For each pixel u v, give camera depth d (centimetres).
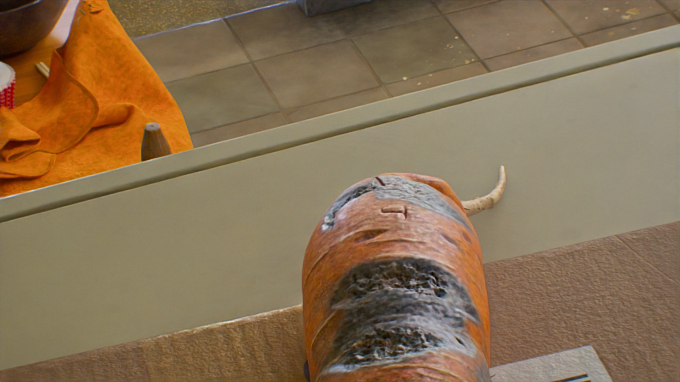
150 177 57.9
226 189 57.0
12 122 186.7
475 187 56.0
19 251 55.3
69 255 55.0
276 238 54.7
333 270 46.1
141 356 50.2
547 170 56.3
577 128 58.0
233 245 54.7
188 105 370.2
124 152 185.5
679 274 51.0
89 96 187.7
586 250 52.2
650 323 49.5
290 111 365.7
